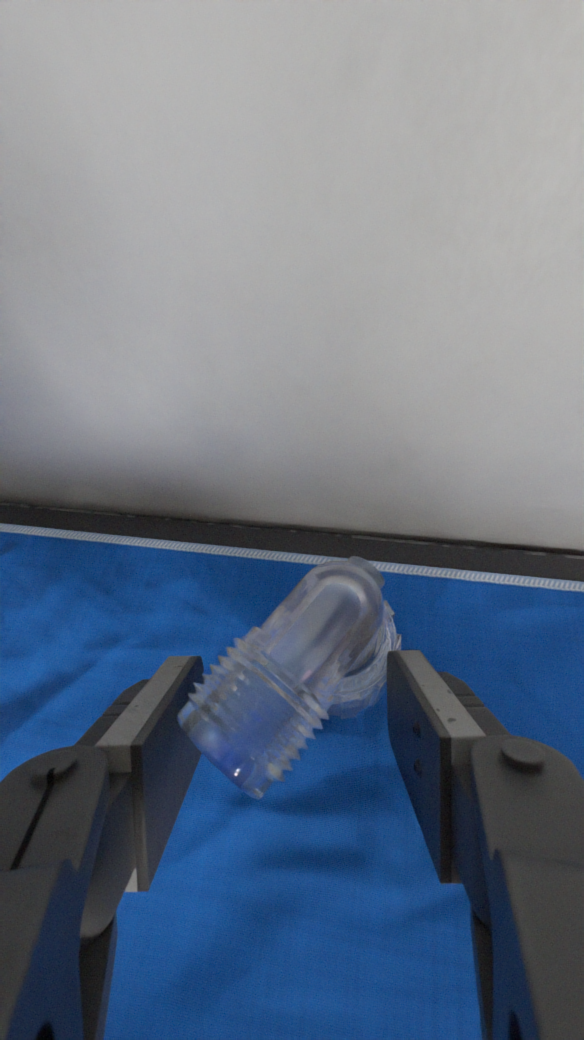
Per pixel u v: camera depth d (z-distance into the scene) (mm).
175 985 92
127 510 178
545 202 69
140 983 93
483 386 101
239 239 82
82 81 65
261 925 97
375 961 92
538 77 58
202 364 108
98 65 64
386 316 90
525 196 69
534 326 87
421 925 95
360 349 98
